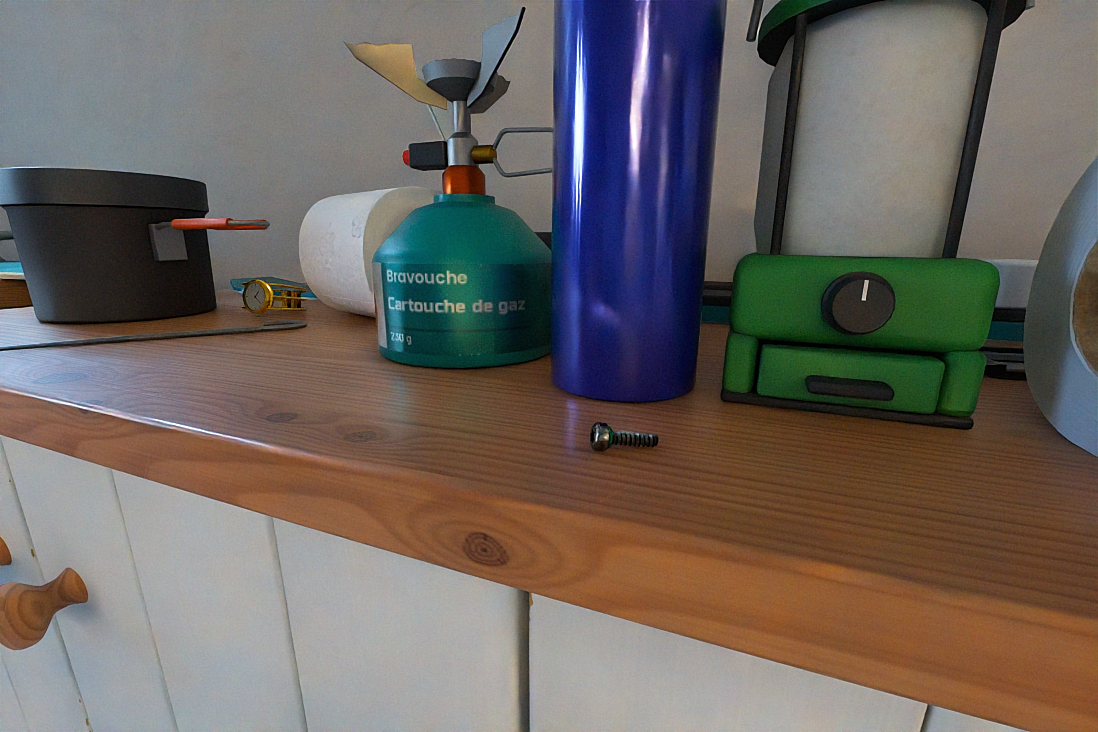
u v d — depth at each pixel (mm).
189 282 435
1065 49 378
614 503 127
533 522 127
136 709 274
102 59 681
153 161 822
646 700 138
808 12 175
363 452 157
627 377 204
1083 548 108
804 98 183
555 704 151
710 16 177
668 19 170
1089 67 382
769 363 195
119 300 395
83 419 201
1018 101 413
